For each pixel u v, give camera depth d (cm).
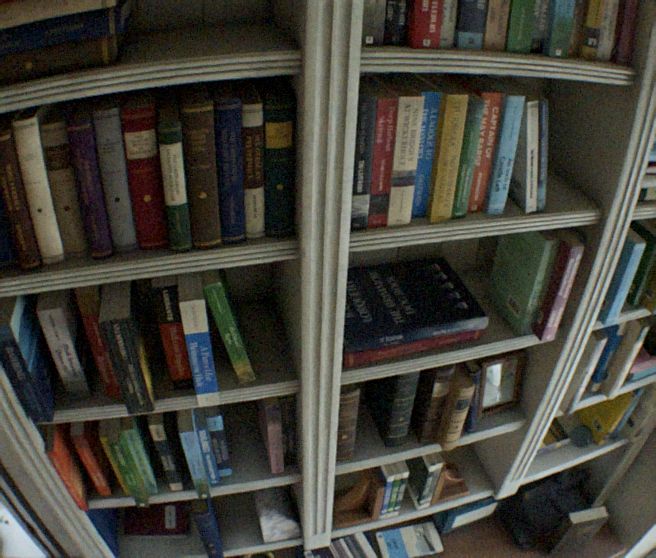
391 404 97.9
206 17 68.7
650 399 129.8
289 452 97.8
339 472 101.4
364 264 101.5
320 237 68.0
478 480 129.5
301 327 75.2
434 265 100.9
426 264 101.0
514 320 94.9
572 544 148.3
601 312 97.4
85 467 92.3
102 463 88.3
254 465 99.4
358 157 65.7
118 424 80.3
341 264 70.8
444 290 94.8
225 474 96.5
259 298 99.1
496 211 77.2
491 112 68.9
